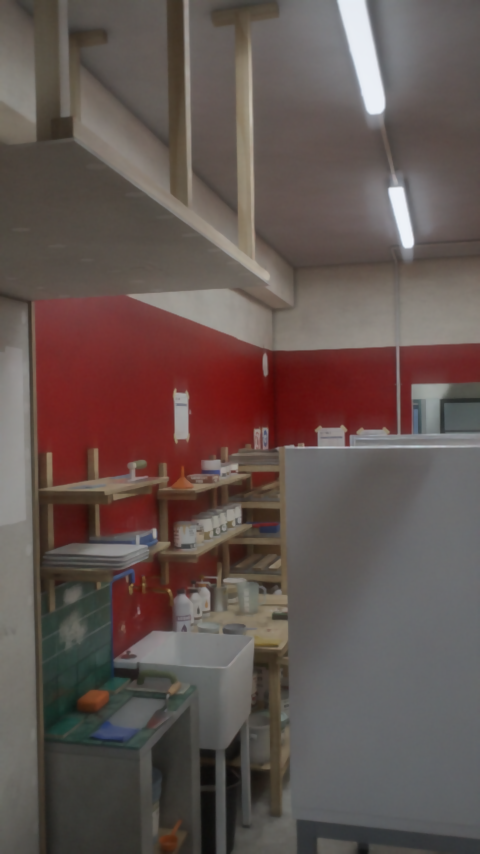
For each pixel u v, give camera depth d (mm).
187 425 4279
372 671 1934
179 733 3062
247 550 5414
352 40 2375
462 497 1874
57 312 2875
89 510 3092
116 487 2683
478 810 1878
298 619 1978
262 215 4714
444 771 1896
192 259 1962
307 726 1977
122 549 2714
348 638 1947
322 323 6292
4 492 2421
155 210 1504
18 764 2479
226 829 3334
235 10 2341
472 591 1872
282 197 4341
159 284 2309
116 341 3382
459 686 1883
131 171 1334
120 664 3250
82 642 2984
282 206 4523
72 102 2448
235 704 3285
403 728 1918
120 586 3388
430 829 1912
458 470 1875
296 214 4705
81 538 3037
